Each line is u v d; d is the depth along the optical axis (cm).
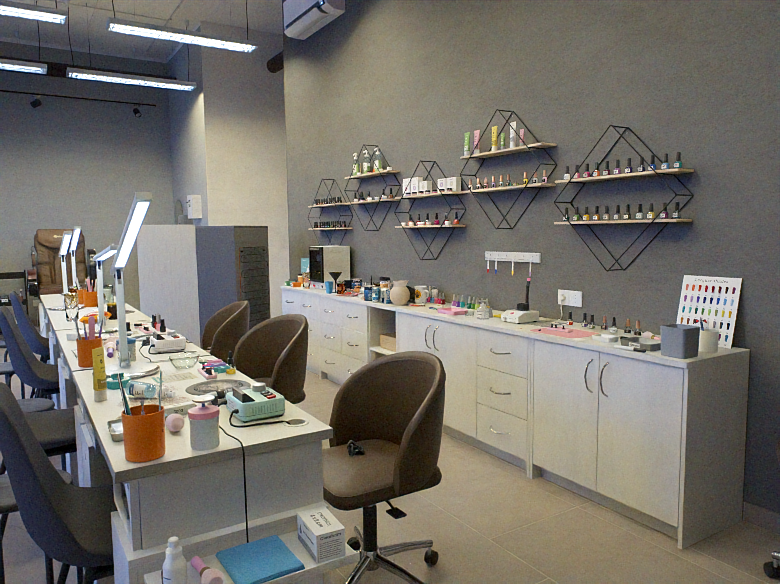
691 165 270.2
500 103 372.1
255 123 788.3
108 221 880.6
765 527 251.5
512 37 359.9
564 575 219.7
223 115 765.6
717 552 234.2
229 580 118.7
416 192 439.7
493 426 327.9
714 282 263.4
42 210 835.5
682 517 235.5
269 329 320.9
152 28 564.7
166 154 915.8
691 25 266.3
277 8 705.3
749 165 249.0
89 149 860.4
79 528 161.6
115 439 135.9
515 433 313.4
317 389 484.1
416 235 458.8
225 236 571.0
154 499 126.2
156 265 577.9
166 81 722.4
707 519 244.9
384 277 474.3
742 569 222.4
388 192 489.1
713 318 261.5
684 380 231.2
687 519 237.1
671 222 280.1
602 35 306.0
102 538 156.5
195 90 779.7
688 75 268.9
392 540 245.9
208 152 759.3
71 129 846.6
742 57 248.8
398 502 280.4
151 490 125.7
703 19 261.6
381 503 279.6
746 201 250.9
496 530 253.2
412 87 451.3
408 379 223.4
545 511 269.8
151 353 234.8
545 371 292.7
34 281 729.0
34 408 278.7
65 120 841.9
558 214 337.9
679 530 236.9
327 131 575.8
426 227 447.0
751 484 256.3
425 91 437.7
